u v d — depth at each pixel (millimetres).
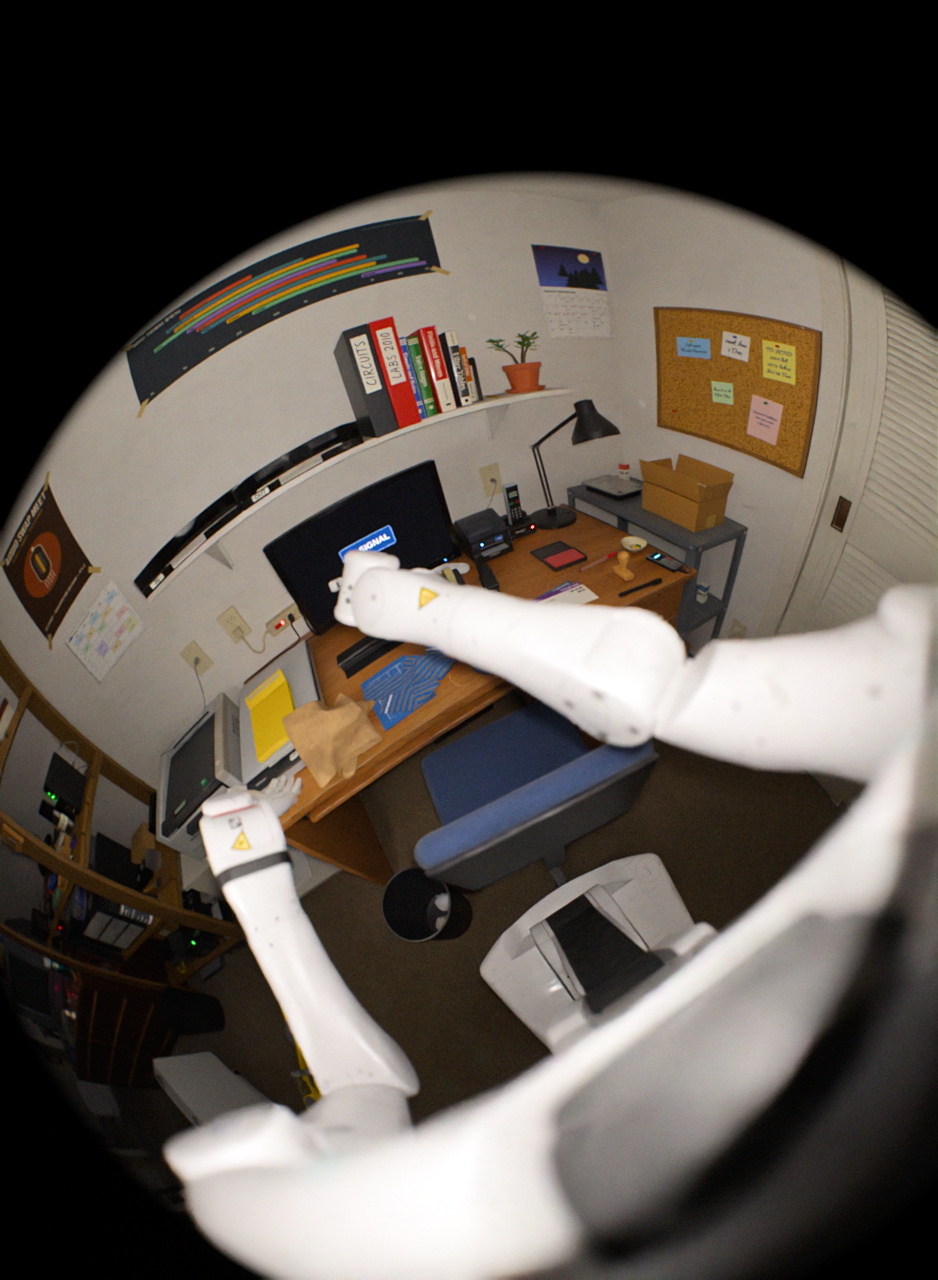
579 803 494
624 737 309
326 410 524
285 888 321
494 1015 1051
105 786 667
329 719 703
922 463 283
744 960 58
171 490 388
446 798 968
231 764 733
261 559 727
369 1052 256
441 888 1247
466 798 963
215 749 718
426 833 1407
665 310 440
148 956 935
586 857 1292
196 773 720
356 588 376
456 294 372
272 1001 1083
